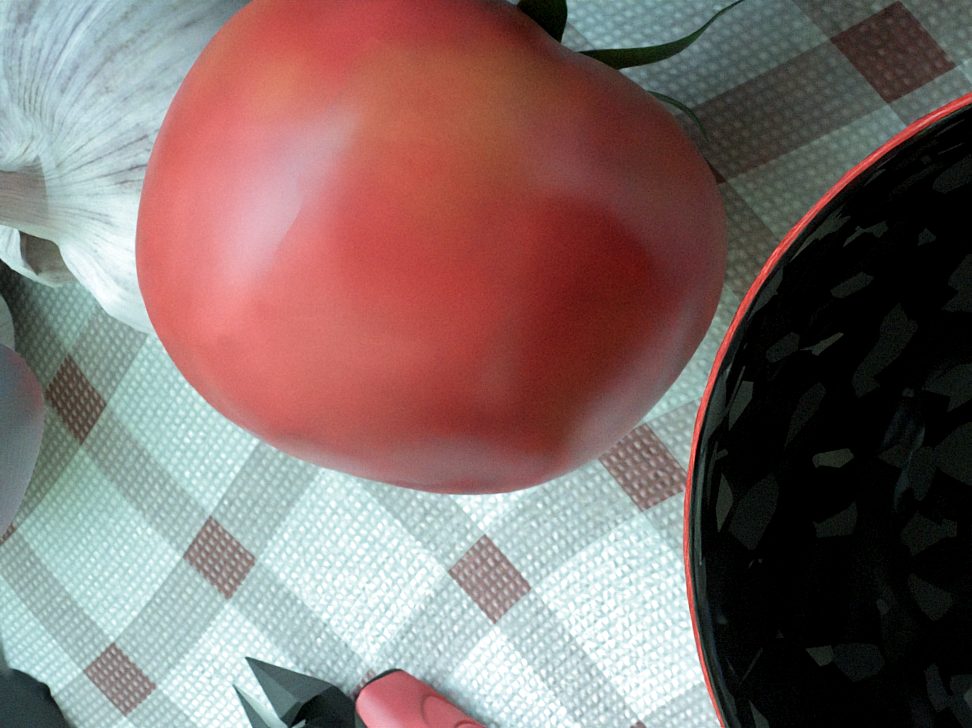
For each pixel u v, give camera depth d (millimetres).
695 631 249
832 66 292
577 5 308
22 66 305
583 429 264
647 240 260
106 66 297
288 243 250
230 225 254
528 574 345
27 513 396
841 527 262
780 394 246
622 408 266
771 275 229
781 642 257
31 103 305
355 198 249
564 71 259
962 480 269
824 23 291
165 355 367
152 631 390
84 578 395
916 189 234
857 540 264
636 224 258
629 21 305
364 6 258
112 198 302
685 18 300
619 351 261
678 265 264
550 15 274
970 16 280
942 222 245
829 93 294
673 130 270
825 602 261
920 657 268
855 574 264
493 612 351
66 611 400
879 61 288
